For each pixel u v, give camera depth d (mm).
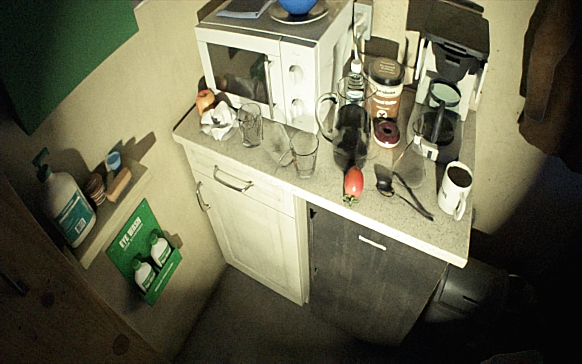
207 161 1114
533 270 1268
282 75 904
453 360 1332
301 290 1392
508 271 1277
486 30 710
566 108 705
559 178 944
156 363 1082
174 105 1073
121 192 804
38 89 484
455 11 778
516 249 1265
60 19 487
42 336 586
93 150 796
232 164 977
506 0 747
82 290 702
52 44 487
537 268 1245
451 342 1291
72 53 538
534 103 758
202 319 1589
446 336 1276
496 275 1069
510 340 1323
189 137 1045
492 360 875
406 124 995
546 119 778
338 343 1466
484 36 688
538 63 689
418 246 757
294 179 895
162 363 1120
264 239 1251
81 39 549
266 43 852
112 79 799
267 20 912
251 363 1441
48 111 519
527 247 1219
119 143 883
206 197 1300
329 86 980
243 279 1716
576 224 985
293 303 1613
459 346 1279
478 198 1240
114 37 629
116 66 799
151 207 1086
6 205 464
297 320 1556
